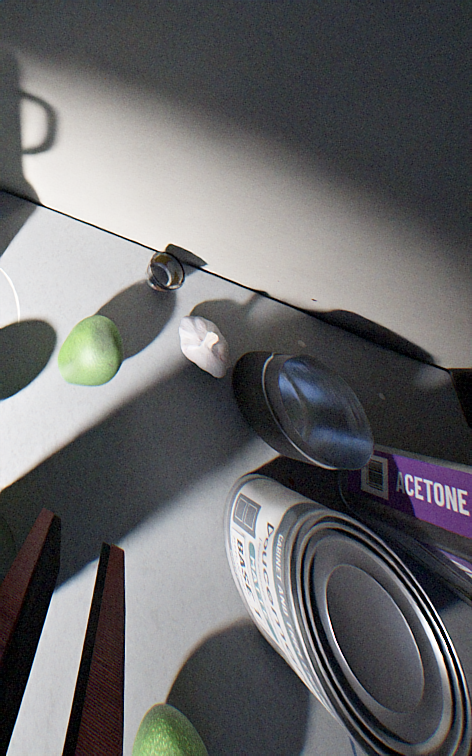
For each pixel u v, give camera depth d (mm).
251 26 207
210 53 231
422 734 232
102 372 382
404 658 250
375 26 184
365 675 246
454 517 279
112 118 327
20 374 435
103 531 358
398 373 434
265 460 387
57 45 281
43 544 77
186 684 308
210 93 257
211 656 316
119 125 331
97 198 477
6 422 408
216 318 469
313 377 387
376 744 229
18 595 67
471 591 305
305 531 284
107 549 77
